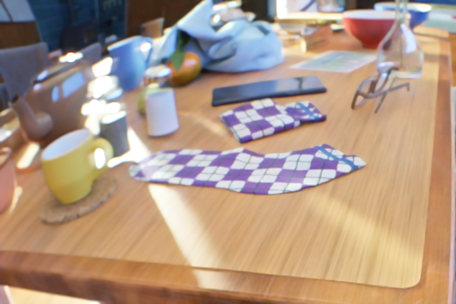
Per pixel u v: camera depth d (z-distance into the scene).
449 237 0.344
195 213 0.368
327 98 0.581
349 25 0.788
